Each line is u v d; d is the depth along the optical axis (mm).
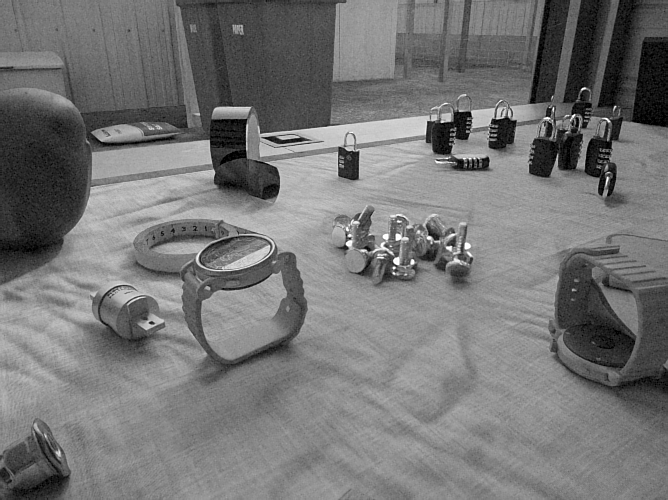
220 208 543
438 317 343
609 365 276
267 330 314
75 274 398
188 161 737
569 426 250
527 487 217
